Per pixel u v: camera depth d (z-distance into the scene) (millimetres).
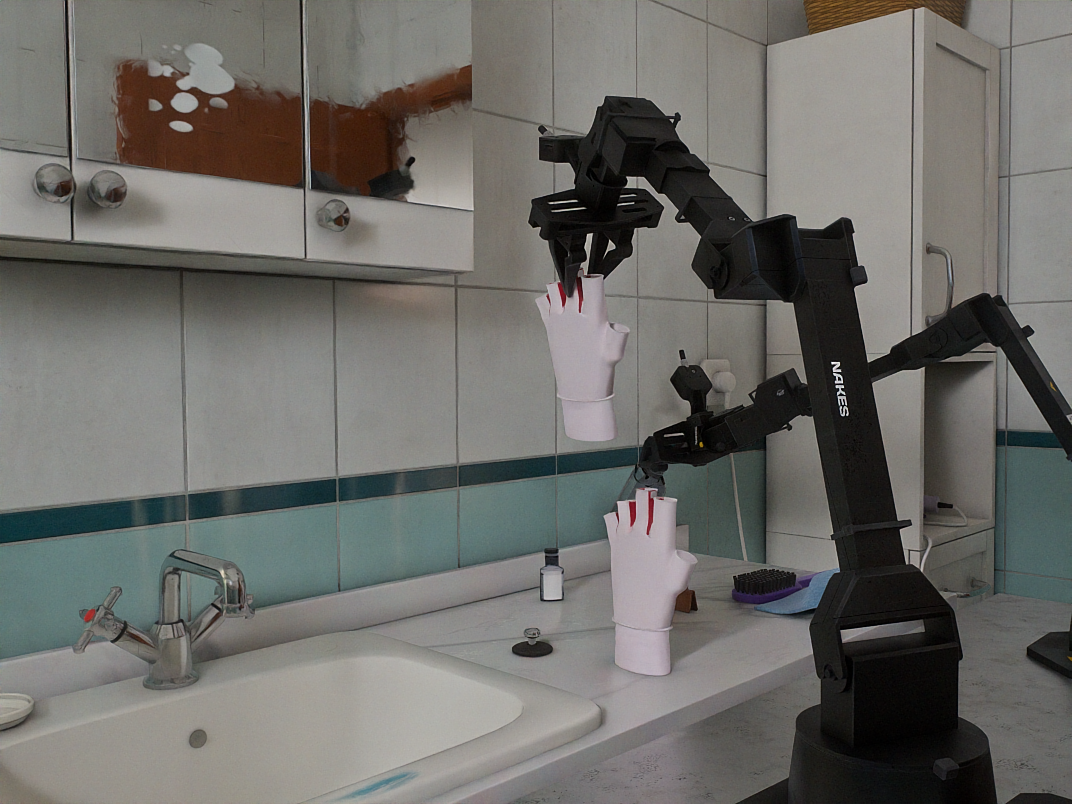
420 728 1087
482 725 1022
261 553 1219
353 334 1305
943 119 1835
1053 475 1974
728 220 826
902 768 623
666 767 827
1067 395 1951
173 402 1135
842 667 650
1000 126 2019
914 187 1773
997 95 1992
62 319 1048
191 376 1150
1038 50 1964
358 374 1312
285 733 1068
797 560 1961
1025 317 2000
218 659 1111
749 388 1965
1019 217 2000
